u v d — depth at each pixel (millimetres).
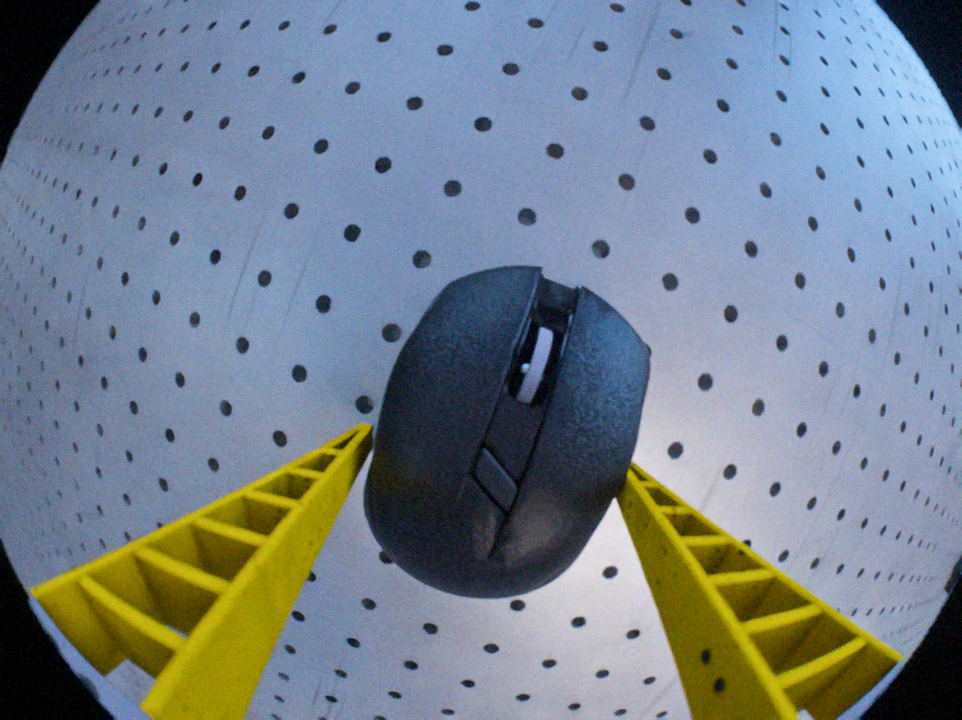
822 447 125
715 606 52
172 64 124
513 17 120
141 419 134
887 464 125
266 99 124
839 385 124
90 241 130
